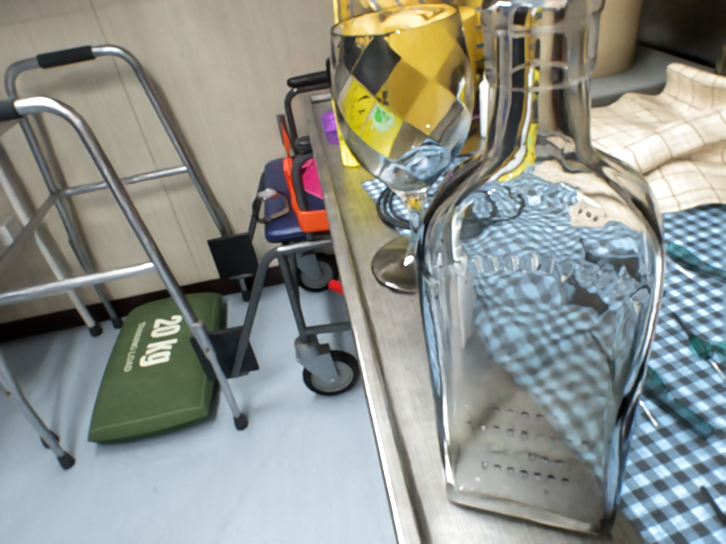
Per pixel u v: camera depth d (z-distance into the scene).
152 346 1.465
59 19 1.308
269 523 1.111
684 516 0.224
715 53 0.614
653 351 0.300
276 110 1.512
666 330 0.312
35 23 1.305
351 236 0.457
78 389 1.542
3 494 1.273
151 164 1.542
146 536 1.128
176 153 1.535
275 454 1.252
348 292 0.371
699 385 0.277
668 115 0.543
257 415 1.360
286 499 1.151
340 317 1.638
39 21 1.304
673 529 0.220
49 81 1.381
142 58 1.385
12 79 1.274
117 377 1.389
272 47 1.418
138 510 1.182
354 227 0.469
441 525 0.237
